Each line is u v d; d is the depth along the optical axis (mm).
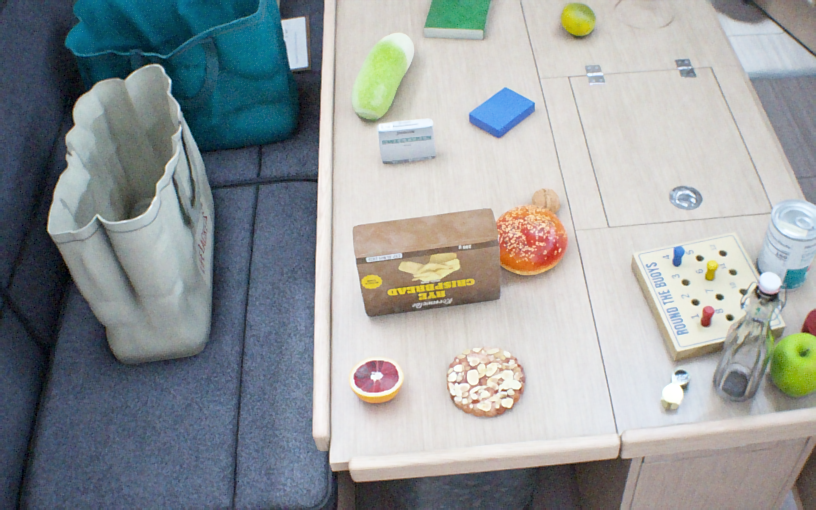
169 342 1543
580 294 1269
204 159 1916
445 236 1193
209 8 1872
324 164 1460
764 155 1418
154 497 1411
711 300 1212
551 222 1285
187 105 1812
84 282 1419
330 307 1294
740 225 1326
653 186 1392
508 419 1151
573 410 1151
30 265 1623
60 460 1462
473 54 1644
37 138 1698
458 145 1488
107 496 1416
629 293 1263
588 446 1097
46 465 1460
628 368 1183
